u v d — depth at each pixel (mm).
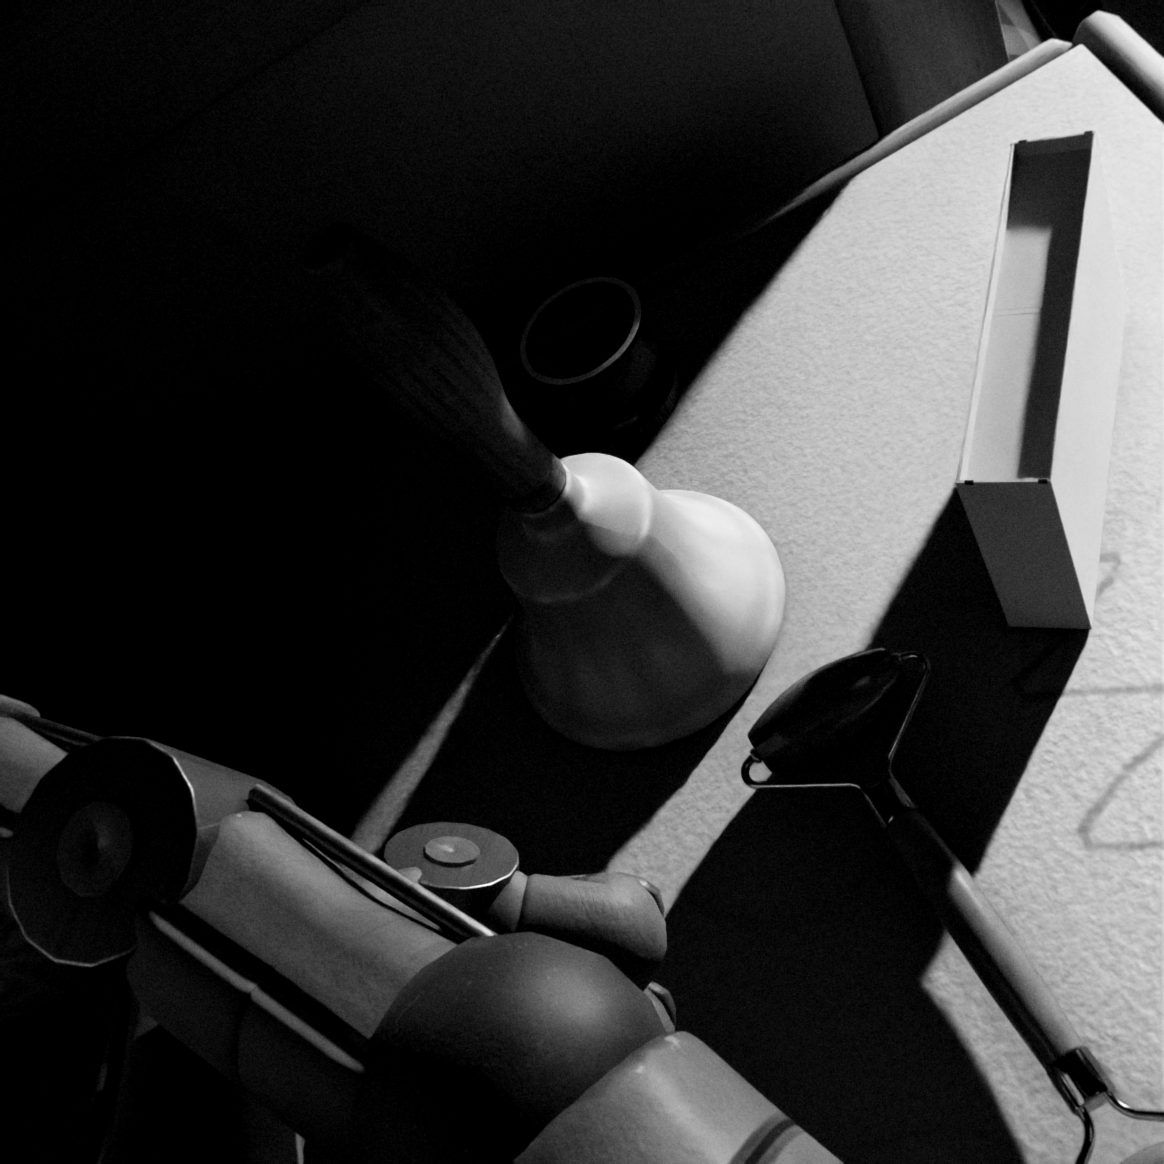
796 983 313
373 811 391
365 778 398
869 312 403
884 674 325
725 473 396
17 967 334
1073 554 299
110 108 391
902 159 428
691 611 348
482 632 407
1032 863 303
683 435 411
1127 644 319
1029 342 297
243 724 431
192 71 390
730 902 330
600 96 441
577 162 458
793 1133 96
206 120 410
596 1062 97
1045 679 323
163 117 399
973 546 349
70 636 490
